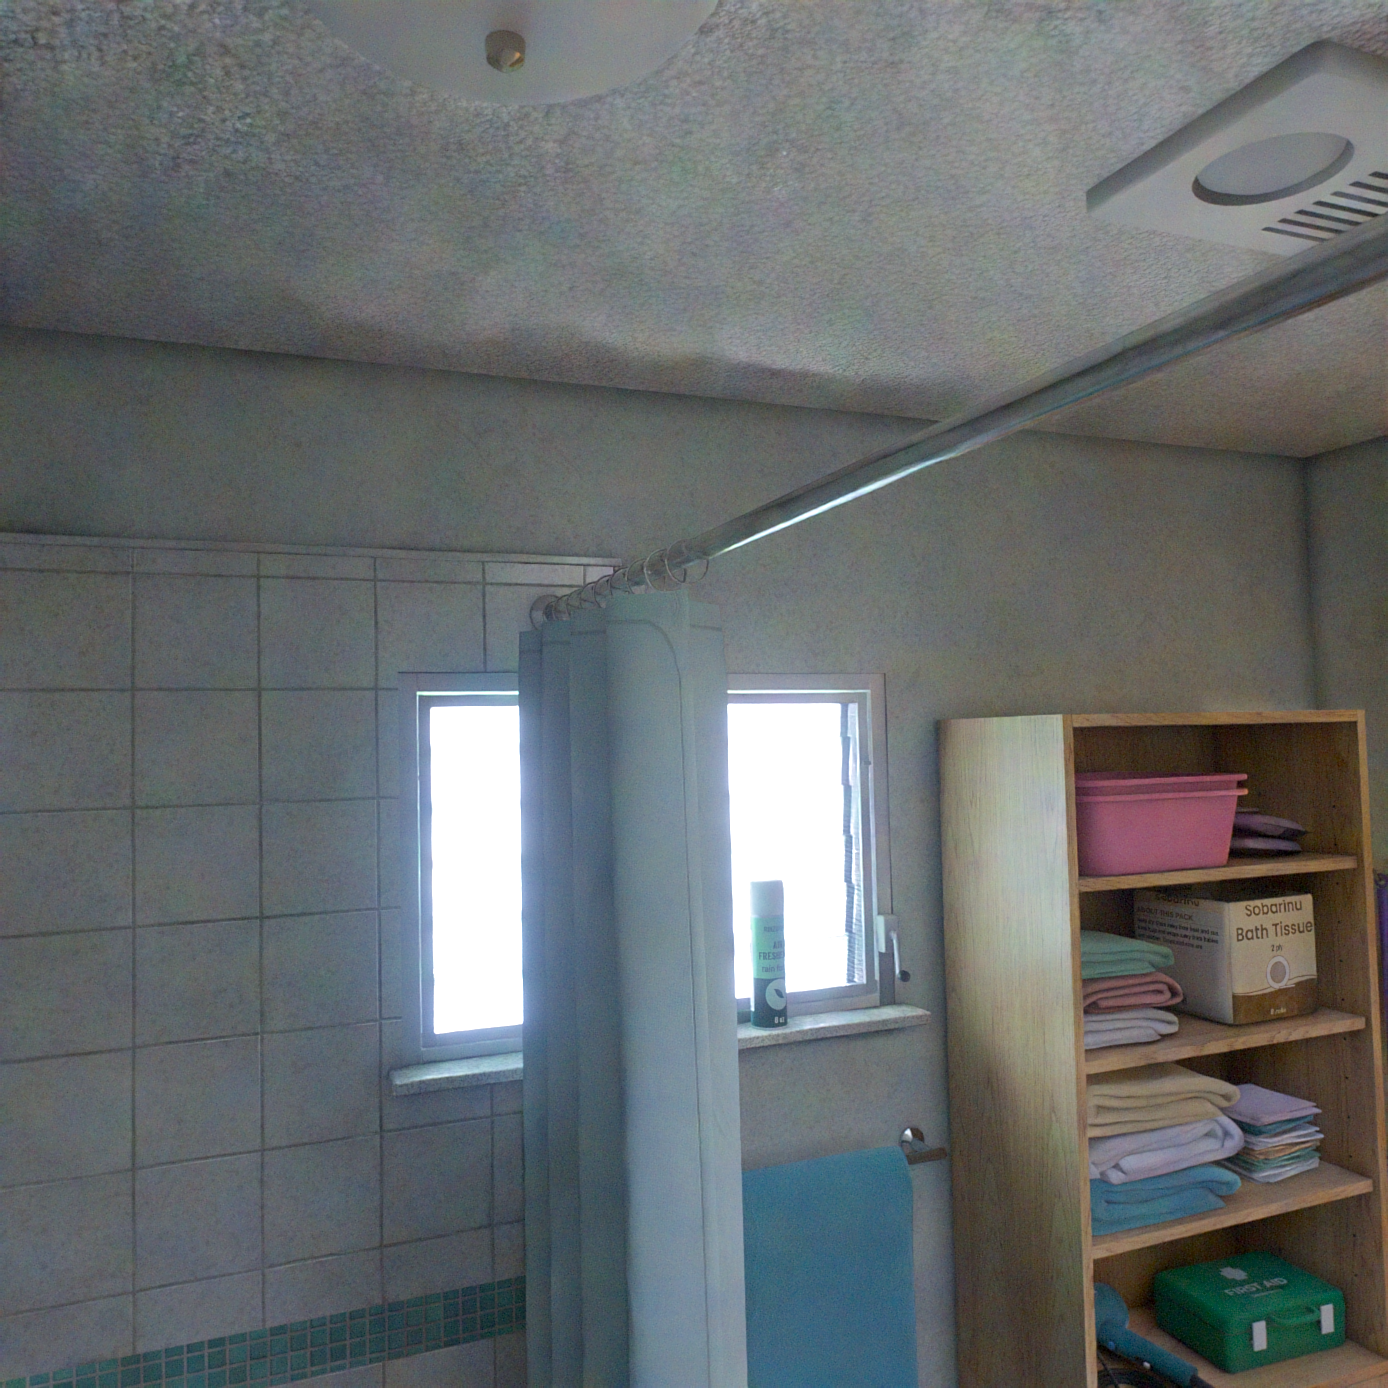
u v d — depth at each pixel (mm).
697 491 1760
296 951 1497
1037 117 992
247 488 1512
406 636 1571
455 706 1614
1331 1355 1801
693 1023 1118
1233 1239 2055
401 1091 1476
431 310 1398
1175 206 1115
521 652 1486
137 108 946
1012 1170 1712
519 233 1194
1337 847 1862
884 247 1248
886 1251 1704
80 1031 1398
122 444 1457
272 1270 1467
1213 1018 1802
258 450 1519
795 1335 1639
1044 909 1640
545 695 1364
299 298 1352
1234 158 1028
